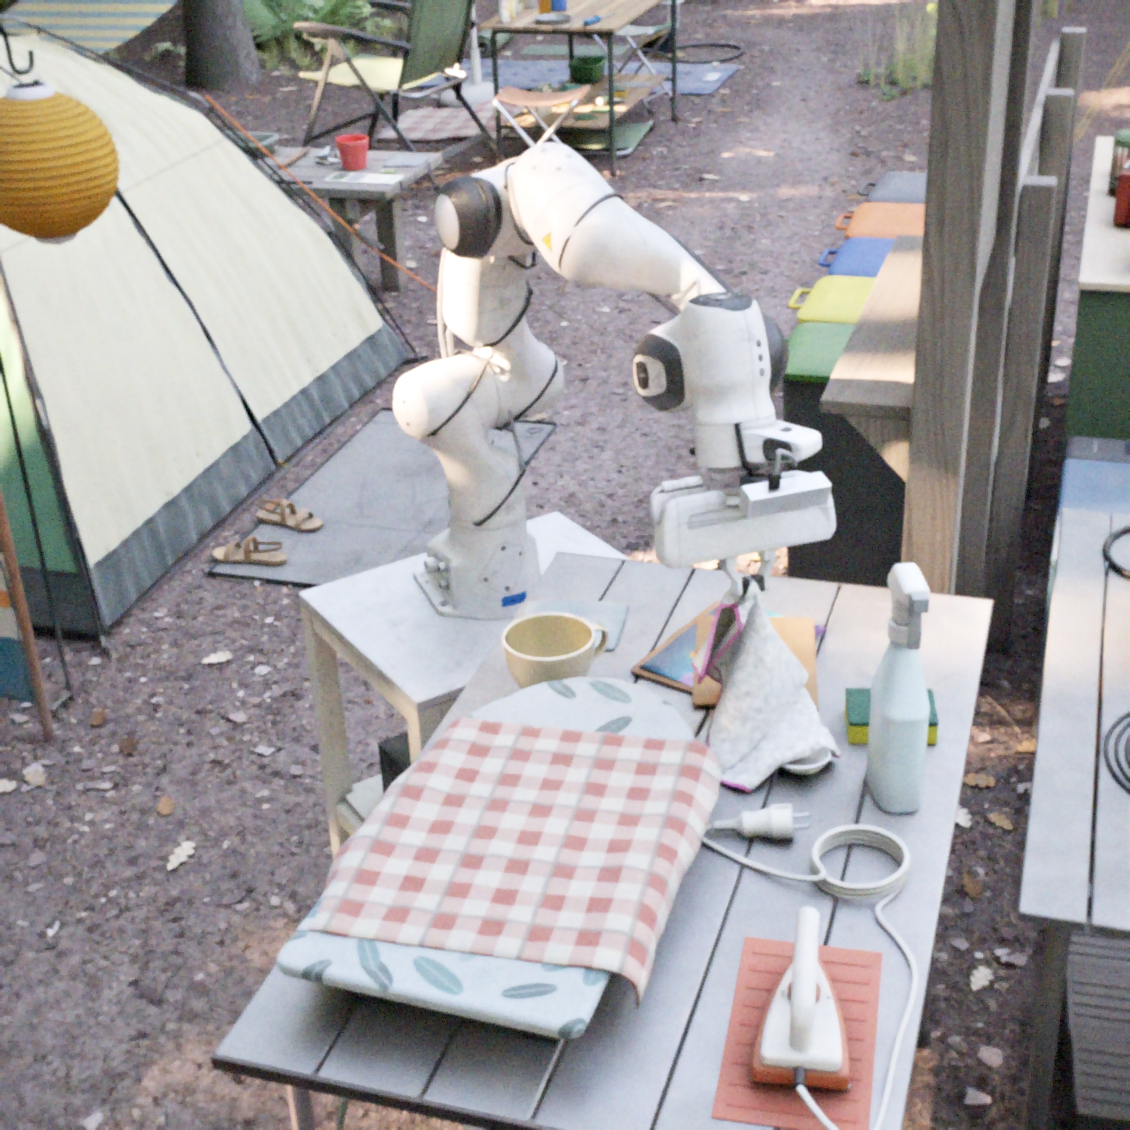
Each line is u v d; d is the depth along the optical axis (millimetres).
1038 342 3063
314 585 3743
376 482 4246
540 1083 1404
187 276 4172
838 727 1873
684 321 1712
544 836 1580
